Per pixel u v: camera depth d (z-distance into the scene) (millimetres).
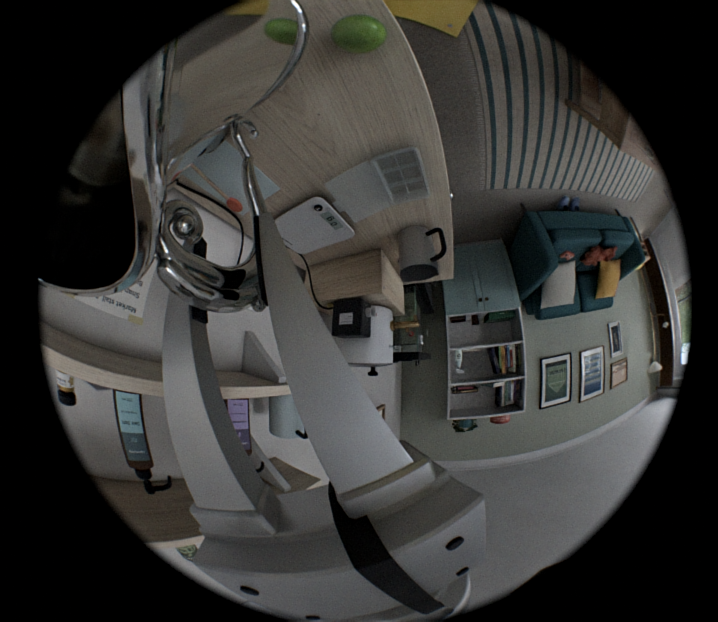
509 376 1234
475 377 1497
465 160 811
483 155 737
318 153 235
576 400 888
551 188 746
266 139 192
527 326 1408
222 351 357
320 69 97
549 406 1035
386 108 160
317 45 60
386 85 124
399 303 637
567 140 340
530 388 1224
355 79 117
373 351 514
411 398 1721
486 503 613
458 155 789
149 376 114
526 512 327
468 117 535
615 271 601
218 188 257
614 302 822
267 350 487
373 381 1161
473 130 602
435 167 252
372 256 516
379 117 175
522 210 999
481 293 1427
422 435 1546
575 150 357
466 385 1352
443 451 1397
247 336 415
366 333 489
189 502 91
